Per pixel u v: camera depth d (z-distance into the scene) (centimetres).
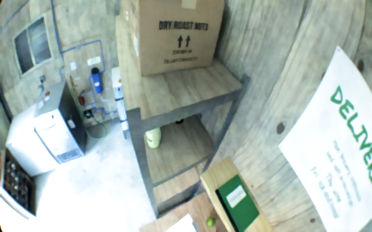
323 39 20.0
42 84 108.7
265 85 42.2
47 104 100.6
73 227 101.4
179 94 38.5
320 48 21.6
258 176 51.8
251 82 47.6
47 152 112.0
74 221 107.0
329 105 22.1
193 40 41.6
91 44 135.3
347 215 12.2
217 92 42.7
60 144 125.2
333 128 21.4
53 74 116.9
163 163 64.4
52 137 111.5
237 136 60.4
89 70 152.6
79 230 103.3
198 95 39.8
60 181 129.3
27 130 77.6
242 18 43.5
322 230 21.4
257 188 54.1
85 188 141.3
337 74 18.3
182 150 71.1
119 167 176.9
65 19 94.6
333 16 14.6
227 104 62.6
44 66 100.7
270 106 41.9
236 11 44.8
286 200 38.7
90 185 146.7
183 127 81.0
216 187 56.8
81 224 109.5
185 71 47.1
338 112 19.5
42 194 99.8
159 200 85.4
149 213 148.7
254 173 53.8
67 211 109.9
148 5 28.4
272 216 45.5
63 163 147.7
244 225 45.3
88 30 123.8
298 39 27.3
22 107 88.7
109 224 125.1
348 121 16.4
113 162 178.9
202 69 50.4
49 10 71.3
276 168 42.7
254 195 55.2
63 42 107.8
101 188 150.1
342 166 18.0
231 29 49.8
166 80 41.6
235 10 45.1
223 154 73.0
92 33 129.4
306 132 30.3
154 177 59.0
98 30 132.5
